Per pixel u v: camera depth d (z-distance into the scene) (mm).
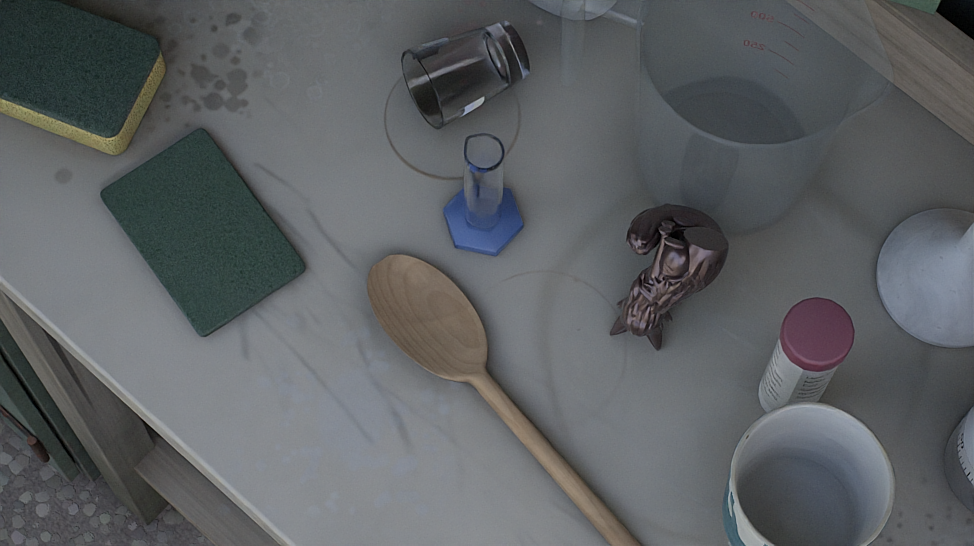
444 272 1148
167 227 1149
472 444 1114
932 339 1130
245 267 1141
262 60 1192
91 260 1149
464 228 1146
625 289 1145
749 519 1085
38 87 1150
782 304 1143
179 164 1162
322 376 1126
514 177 1168
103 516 1976
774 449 1066
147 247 1145
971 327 1125
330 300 1141
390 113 1181
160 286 1144
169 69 1189
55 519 1975
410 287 1138
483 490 1105
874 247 1155
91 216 1158
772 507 1089
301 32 1198
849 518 1077
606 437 1115
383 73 1190
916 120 1182
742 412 1121
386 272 1138
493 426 1117
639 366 1130
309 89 1186
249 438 1114
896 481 1108
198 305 1133
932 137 1178
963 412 1122
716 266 1088
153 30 1198
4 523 1973
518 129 1178
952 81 1139
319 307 1140
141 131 1176
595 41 1198
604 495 1104
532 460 1111
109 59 1156
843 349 1020
